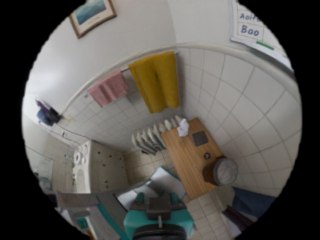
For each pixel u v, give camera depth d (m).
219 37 0.109
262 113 0.099
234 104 0.207
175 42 0.310
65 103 0.265
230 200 0.252
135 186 0.485
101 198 0.141
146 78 0.360
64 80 0.179
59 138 0.372
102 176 0.525
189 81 0.447
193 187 0.279
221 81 0.222
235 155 0.254
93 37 0.132
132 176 1.007
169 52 0.298
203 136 0.422
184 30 0.199
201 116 0.501
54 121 0.215
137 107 0.605
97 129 0.588
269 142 0.076
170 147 0.451
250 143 0.161
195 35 0.180
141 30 0.210
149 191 0.568
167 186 0.746
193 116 0.631
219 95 0.268
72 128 0.423
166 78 0.398
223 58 0.155
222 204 0.371
